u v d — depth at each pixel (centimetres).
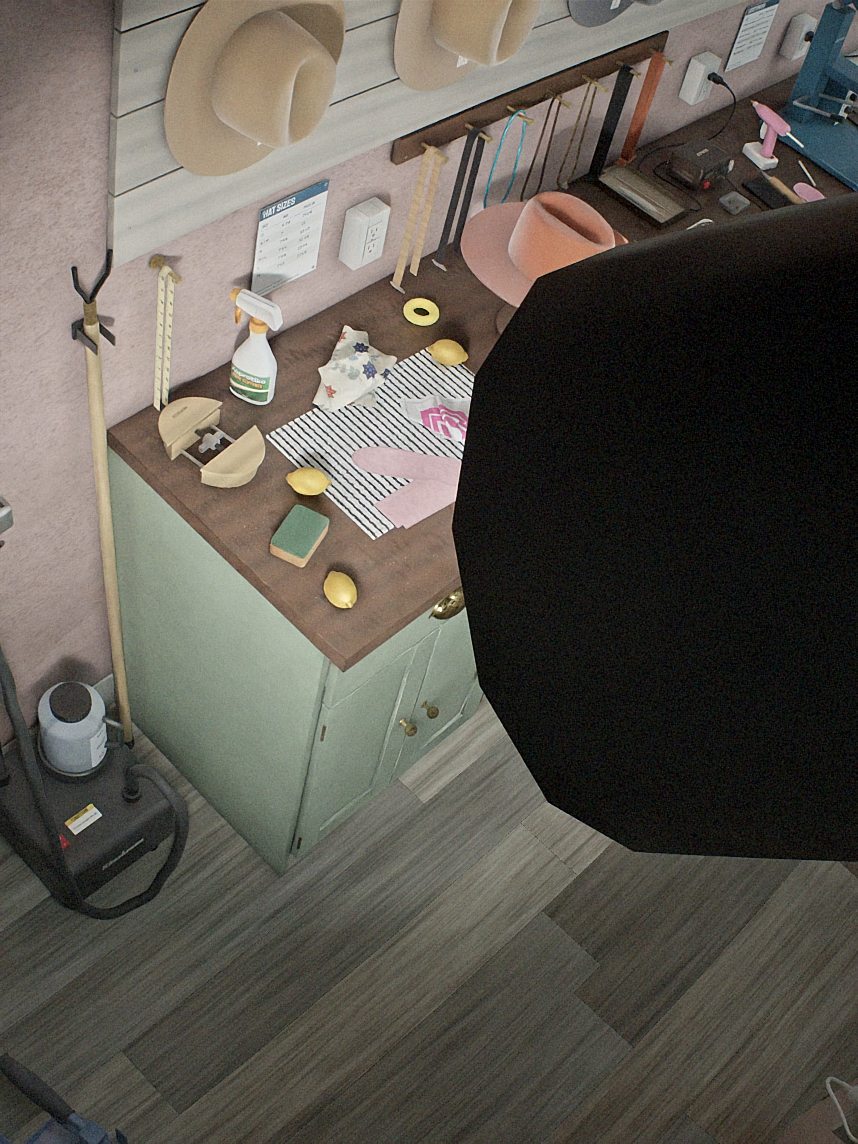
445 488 233.1
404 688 251.0
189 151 192.9
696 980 282.5
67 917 267.8
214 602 233.5
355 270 257.0
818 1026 279.3
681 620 10.8
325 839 289.8
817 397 9.9
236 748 261.4
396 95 222.9
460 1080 260.6
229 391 239.9
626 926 288.3
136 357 222.9
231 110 186.7
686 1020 276.2
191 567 233.0
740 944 289.5
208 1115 247.3
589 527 11.3
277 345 249.1
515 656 12.2
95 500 242.6
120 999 259.0
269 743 248.2
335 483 230.4
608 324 11.9
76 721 248.0
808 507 9.8
